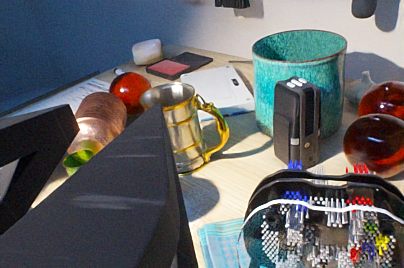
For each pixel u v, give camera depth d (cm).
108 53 145.8
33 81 190.5
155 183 5.3
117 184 5.4
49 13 166.1
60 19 161.2
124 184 5.4
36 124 10.2
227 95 73.2
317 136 52.1
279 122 51.8
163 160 6.2
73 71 178.8
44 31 180.1
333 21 74.2
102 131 57.9
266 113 60.3
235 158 59.3
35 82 191.4
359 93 65.7
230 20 93.2
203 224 45.2
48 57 192.3
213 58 98.0
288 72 53.9
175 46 110.7
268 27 86.0
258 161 57.8
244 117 69.8
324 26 76.1
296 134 50.5
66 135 11.3
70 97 89.0
